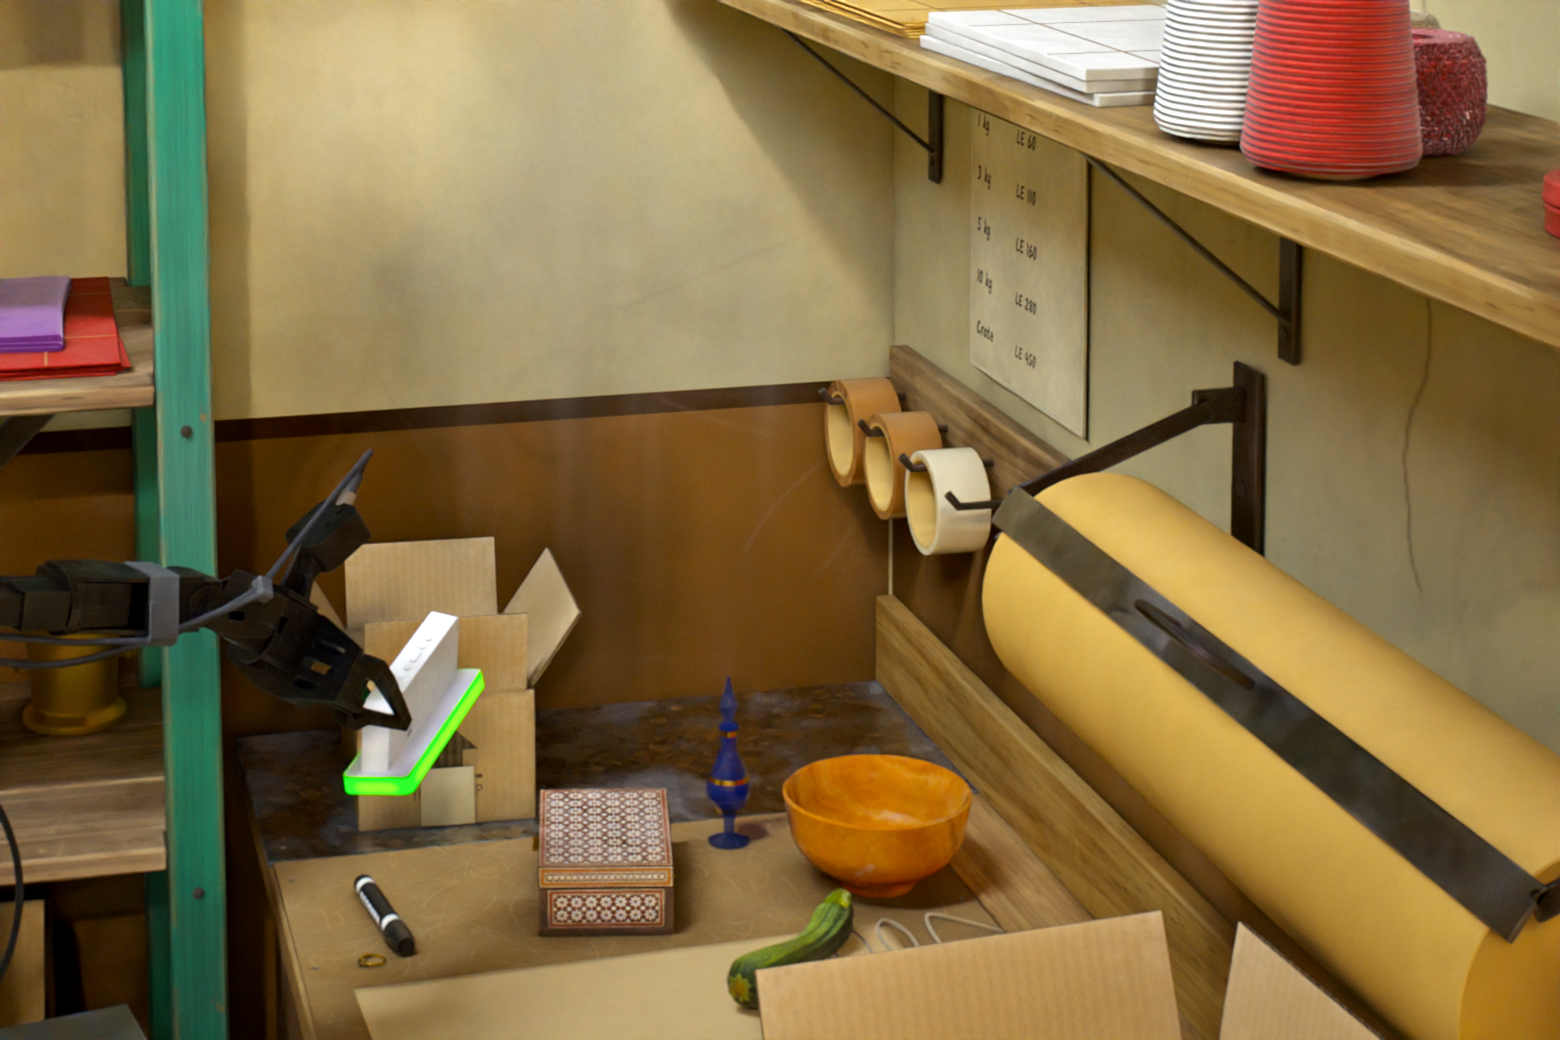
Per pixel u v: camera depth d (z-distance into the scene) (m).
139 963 2.740
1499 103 1.688
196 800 2.287
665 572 2.813
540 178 2.741
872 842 2.292
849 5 2.152
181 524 2.260
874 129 2.811
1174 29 1.546
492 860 2.426
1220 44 1.522
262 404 2.706
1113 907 2.258
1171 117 1.543
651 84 2.755
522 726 2.500
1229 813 1.583
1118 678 1.742
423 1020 2.135
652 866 2.270
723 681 2.840
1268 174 1.451
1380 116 1.413
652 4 2.747
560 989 2.183
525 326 2.754
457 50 2.710
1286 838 1.517
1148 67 1.688
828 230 2.812
